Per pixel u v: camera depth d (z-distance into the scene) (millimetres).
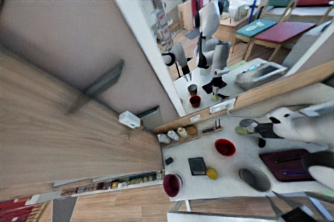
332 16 238
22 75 208
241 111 635
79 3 166
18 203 2612
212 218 533
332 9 226
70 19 180
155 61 261
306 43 290
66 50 219
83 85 301
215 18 205
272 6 204
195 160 609
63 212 2068
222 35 235
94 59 244
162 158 725
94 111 339
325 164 194
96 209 1707
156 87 356
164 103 446
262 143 491
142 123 429
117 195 1648
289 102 537
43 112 215
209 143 629
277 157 449
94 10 176
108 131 360
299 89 545
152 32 209
